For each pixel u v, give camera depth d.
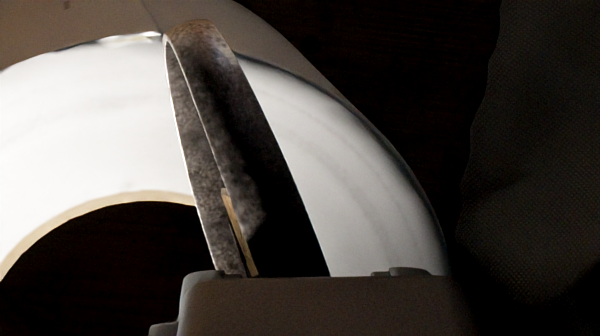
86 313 0.465
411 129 0.459
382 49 0.452
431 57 0.454
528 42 0.443
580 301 0.436
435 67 0.455
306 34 0.449
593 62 0.440
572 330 0.436
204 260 0.464
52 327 0.465
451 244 0.469
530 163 0.451
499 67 0.447
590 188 0.440
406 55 0.453
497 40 0.448
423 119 0.459
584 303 0.438
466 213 0.458
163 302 0.466
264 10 0.447
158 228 0.460
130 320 0.467
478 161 0.452
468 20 0.452
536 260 0.440
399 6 0.450
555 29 0.442
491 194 0.454
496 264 0.447
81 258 0.461
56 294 0.463
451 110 0.459
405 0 0.449
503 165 0.450
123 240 0.460
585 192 0.441
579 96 0.444
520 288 0.442
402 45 0.453
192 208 0.460
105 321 0.466
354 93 0.455
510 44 0.445
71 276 0.462
